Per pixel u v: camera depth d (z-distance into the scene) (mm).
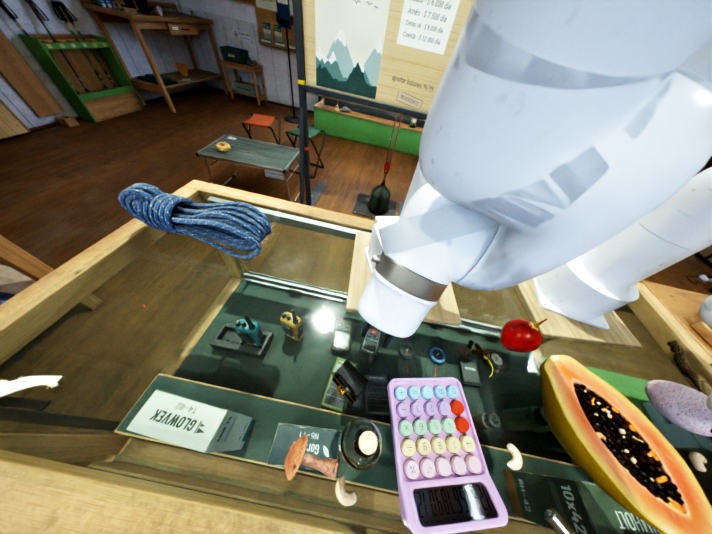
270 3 3014
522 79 73
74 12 2240
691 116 75
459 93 91
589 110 73
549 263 131
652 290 525
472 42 81
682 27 56
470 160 103
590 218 97
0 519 179
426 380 295
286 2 2571
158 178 1982
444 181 123
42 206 1558
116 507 192
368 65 1269
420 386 291
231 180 2145
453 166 111
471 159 102
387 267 201
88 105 2380
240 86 3617
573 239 110
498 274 162
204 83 3870
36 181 1712
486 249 170
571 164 87
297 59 1278
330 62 1287
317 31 1198
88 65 2415
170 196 354
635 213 94
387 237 198
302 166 1672
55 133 2196
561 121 77
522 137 85
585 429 238
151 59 2574
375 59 1245
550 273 419
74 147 2090
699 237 272
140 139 2382
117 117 2634
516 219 116
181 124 2787
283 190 2174
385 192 1993
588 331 391
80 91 2400
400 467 230
